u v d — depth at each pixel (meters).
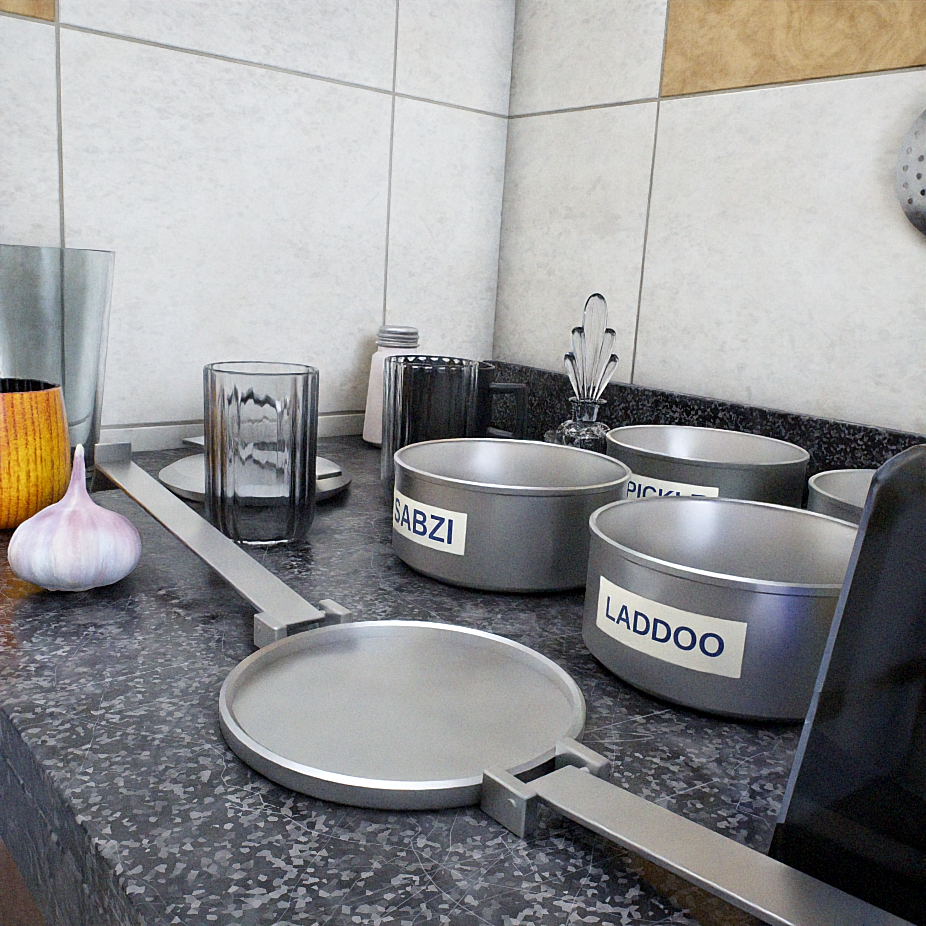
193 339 0.778
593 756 0.293
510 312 0.972
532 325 0.948
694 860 0.238
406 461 0.540
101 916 0.258
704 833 0.251
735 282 0.761
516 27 0.928
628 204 0.839
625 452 0.597
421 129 0.883
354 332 0.880
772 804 0.297
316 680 0.358
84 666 0.364
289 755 0.303
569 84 0.881
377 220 0.871
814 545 0.442
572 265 0.898
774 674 0.341
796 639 0.338
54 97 0.672
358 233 0.861
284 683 0.354
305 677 0.360
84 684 0.349
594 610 0.391
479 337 0.982
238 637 0.401
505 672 0.376
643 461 0.583
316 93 0.805
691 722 0.349
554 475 0.582
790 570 0.452
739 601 0.338
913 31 0.635
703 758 0.323
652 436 0.683
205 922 0.228
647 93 0.812
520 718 0.338
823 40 0.685
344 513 0.611
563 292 0.911
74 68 0.677
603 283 0.870
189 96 0.735
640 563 0.358
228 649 0.388
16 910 0.457
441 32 0.875
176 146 0.737
